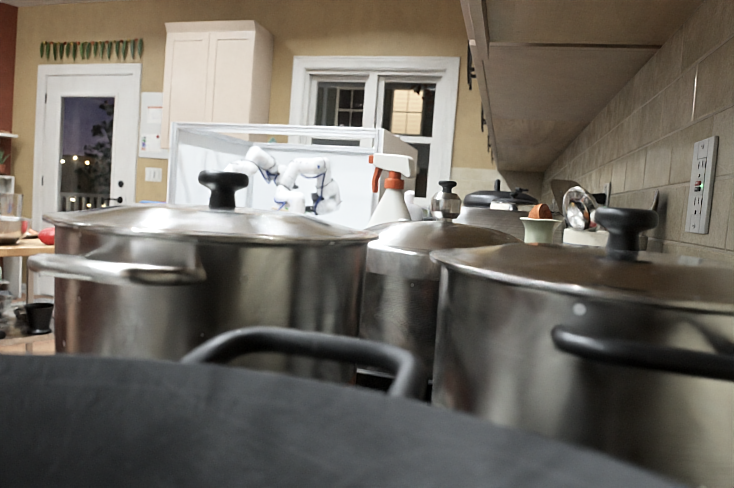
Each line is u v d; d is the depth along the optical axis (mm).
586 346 160
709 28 657
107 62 4654
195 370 129
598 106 1411
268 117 4279
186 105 4112
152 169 4586
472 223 1055
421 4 3923
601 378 190
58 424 122
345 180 3410
